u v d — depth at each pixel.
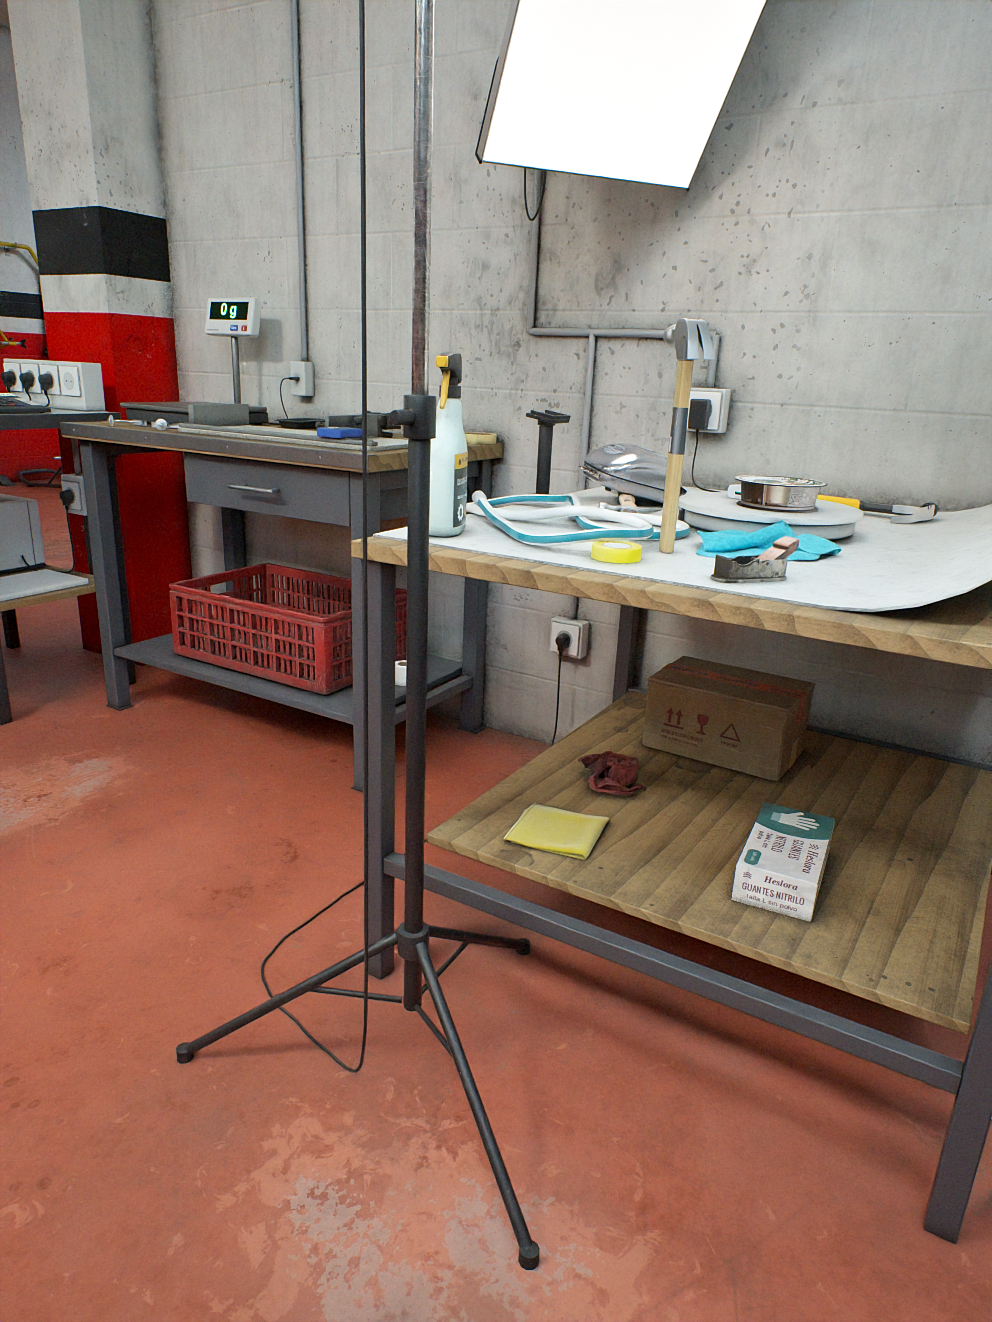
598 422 2.305
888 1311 1.069
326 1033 1.471
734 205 2.005
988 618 1.058
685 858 1.530
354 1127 1.293
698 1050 1.468
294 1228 1.139
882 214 1.863
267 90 2.562
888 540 1.536
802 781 1.844
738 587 1.143
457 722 2.779
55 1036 1.440
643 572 1.207
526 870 1.478
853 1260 1.129
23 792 2.226
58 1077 1.360
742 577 1.170
